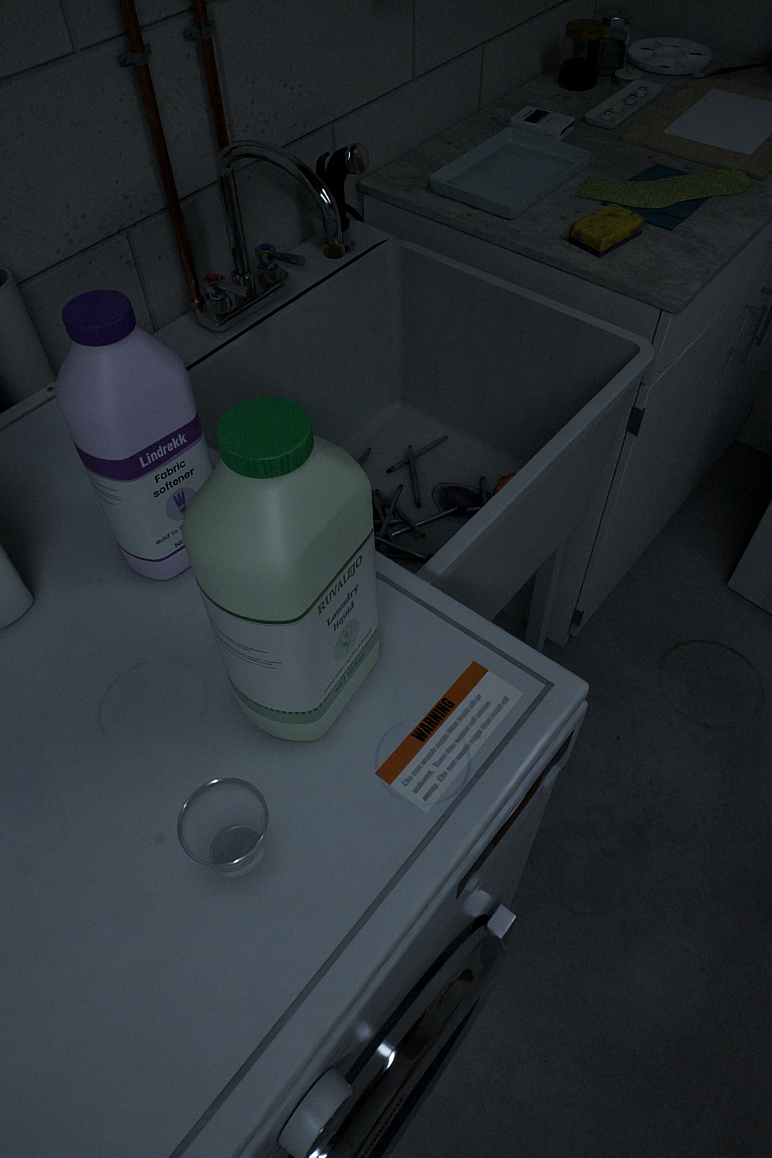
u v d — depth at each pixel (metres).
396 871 0.561
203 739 0.627
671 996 1.385
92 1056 0.494
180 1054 0.494
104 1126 0.472
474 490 1.379
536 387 1.277
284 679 0.545
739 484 2.147
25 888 0.558
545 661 0.665
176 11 0.950
